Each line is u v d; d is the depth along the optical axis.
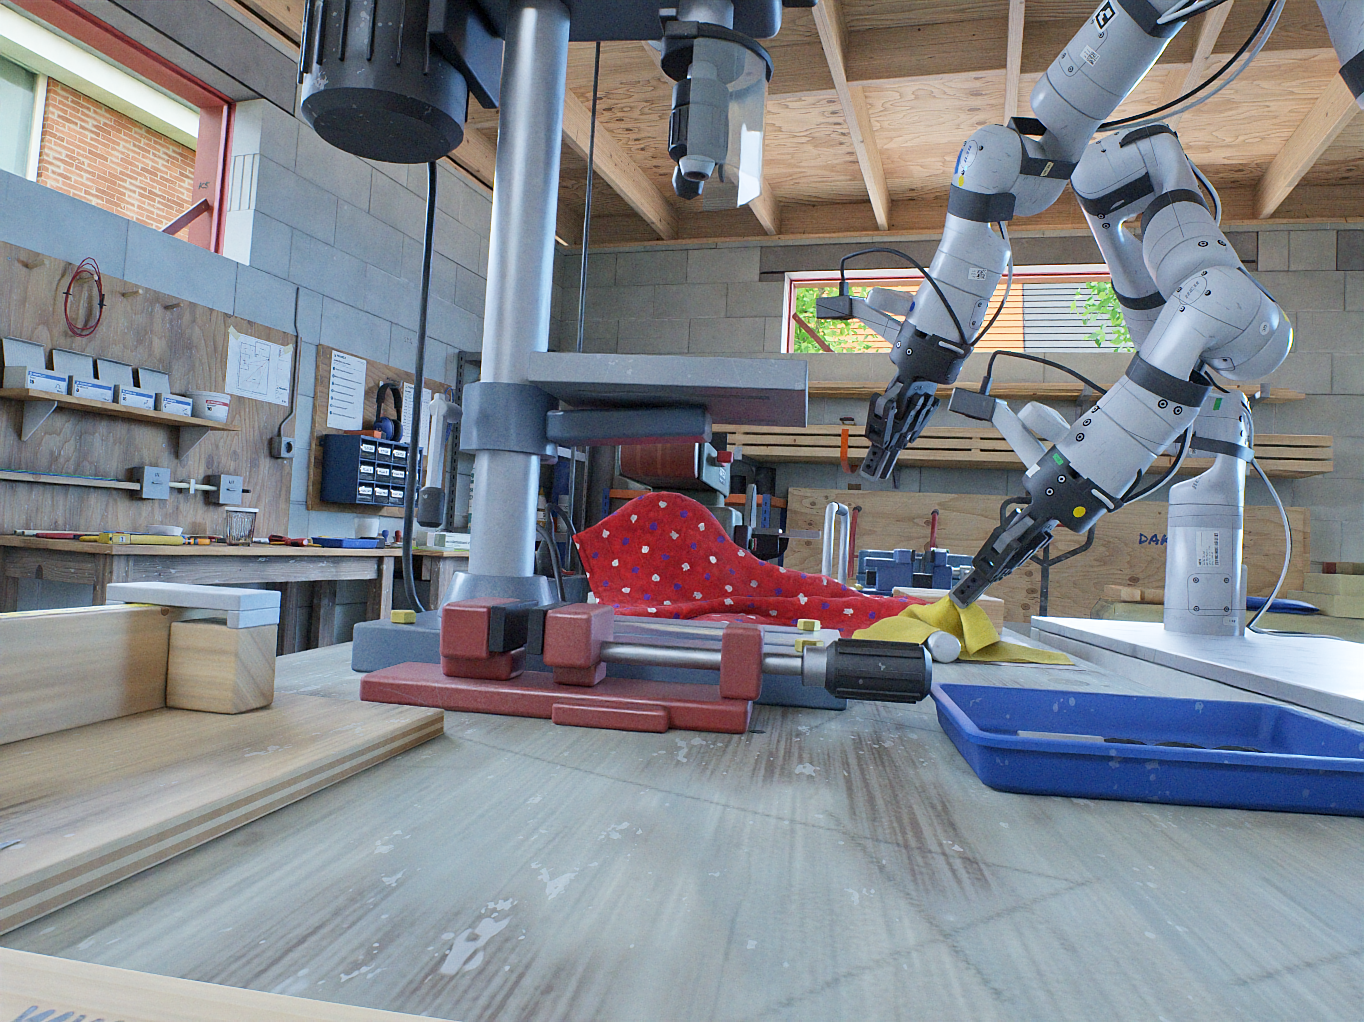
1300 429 4.291
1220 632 1.185
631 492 4.816
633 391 0.615
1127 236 1.029
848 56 3.371
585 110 4.104
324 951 0.205
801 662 0.492
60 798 0.260
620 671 0.572
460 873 0.258
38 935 0.200
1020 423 0.856
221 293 3.030
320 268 3.484
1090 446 0.791
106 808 0.255
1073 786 0.373
